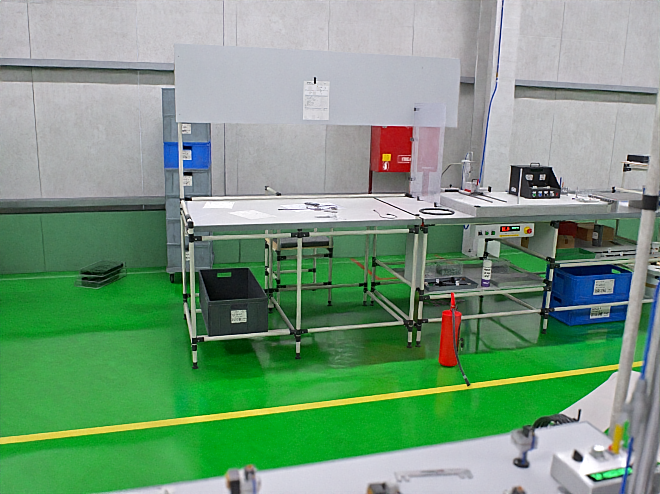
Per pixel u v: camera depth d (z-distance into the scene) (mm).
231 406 3464
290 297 5458
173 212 5578
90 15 5698
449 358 4057
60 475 2763
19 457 2888
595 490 1259
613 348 4465
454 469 1406
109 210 6156
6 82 5621
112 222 6093
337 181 6821
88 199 5943
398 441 3148
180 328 4634
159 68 5846
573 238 5016
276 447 3061
